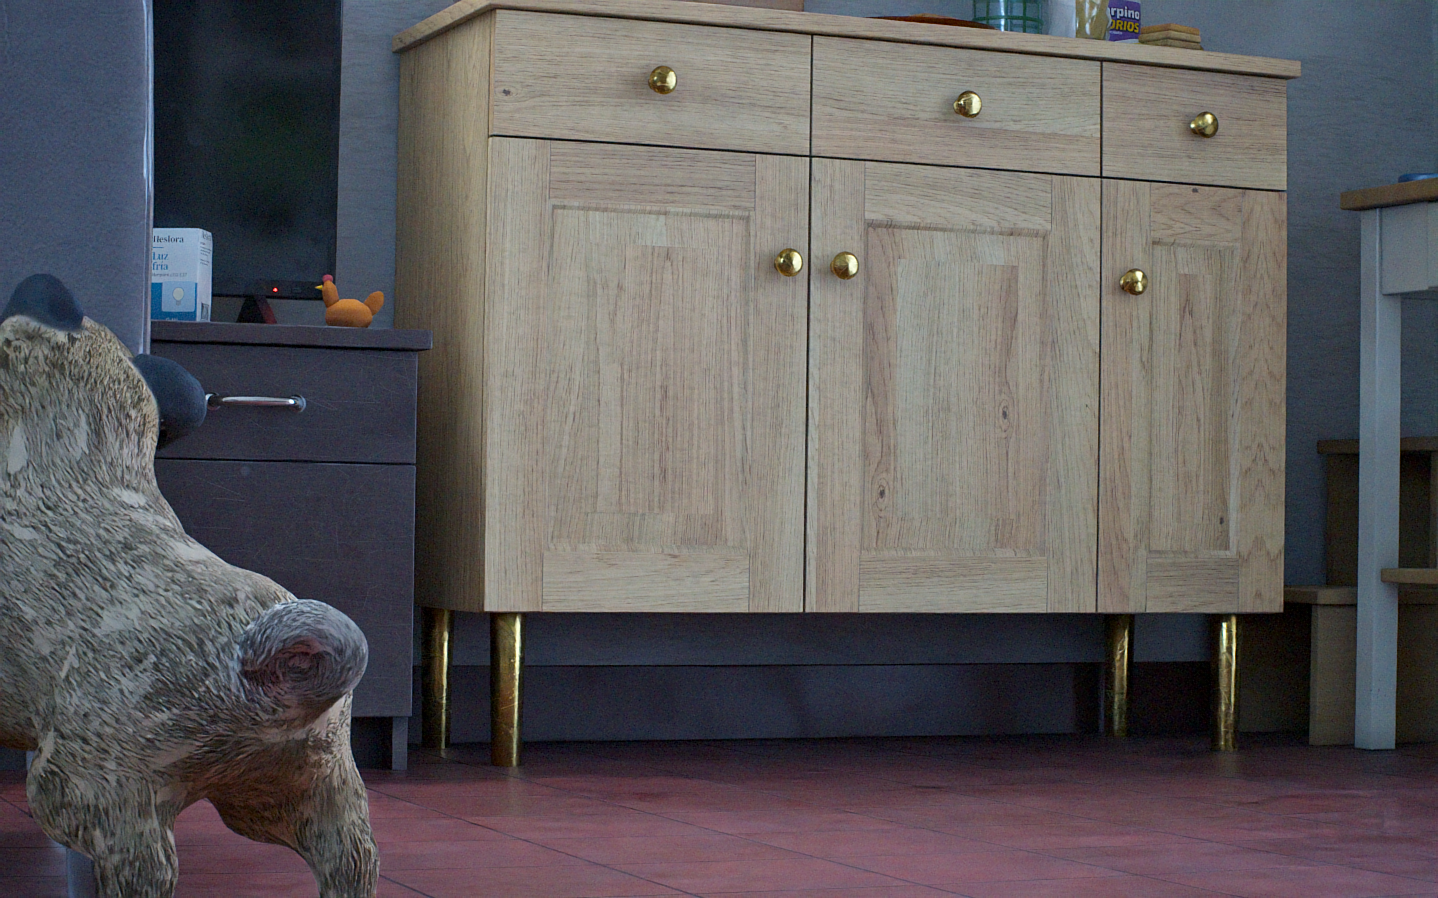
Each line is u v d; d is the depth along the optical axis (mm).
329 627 1643
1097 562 3677
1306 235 4279
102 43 2086
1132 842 2680
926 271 3591
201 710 1635
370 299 3364
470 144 3454
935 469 3590
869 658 3993
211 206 3455
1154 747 3857
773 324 3510
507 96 3387
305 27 3503
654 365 3452
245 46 3474
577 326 3418
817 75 3538
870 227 3570
